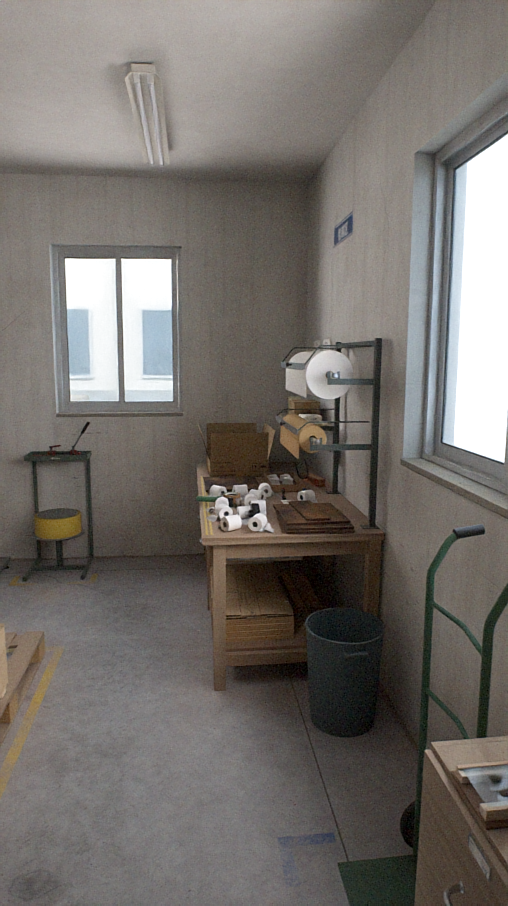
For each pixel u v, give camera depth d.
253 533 2.840
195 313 4.632
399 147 2.616
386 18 2.315
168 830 2.035
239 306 4.662
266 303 4.682
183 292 4.598
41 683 2.959
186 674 3.058
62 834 2.011
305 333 4.752
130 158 4.005
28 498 4.697
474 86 1.920
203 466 4.570
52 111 3.223
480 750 1.175
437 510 2.269
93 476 4.730
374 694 2.573
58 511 4.539
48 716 2.685
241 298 4.655
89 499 4.708
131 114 3.268
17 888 1.797
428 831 1.171
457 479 2.172
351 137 3.376
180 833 2.023
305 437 2.930
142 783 2.264
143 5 2.235
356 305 3.329
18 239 4.405
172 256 4.642
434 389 2.568
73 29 2.401
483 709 1.428
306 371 2.882
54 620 3.674
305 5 2.233
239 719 2.677
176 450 4.774
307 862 1.906
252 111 3.226
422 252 2.509
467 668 2.029
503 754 1.162
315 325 4.412
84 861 1.902
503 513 1.764
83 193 4.409
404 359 2.598
